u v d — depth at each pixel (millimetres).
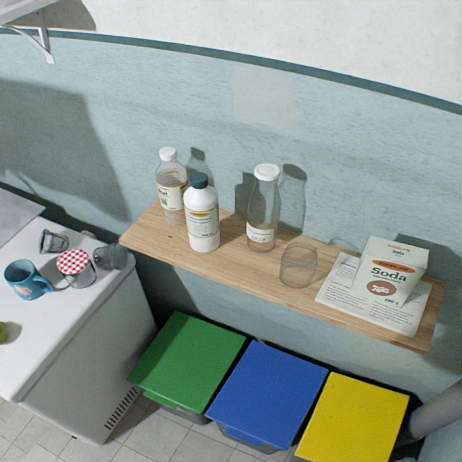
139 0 668
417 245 835
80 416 1266
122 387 1499
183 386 1343
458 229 754
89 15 736
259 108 752
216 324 1602
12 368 949
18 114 1106
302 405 1295
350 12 542
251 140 821
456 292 886
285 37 620
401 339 782
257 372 1379
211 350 1436
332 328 1244
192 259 922
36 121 1093
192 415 1440
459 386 1006
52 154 1187
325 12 559
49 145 1157
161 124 895
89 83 889
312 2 554
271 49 647
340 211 863
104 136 1014
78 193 1295
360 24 550
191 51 714
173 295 1568
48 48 849
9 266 1056
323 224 916
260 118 769
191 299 1523
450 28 493
